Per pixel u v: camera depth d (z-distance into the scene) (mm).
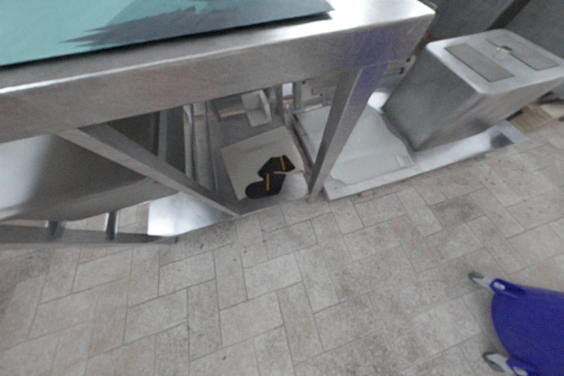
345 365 477
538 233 627
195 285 570
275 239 633
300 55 110
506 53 534
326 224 655
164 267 596
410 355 484
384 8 115
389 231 639
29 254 623
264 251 615
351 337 504
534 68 524
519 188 709
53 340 512
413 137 733
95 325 526
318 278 574
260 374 471
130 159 175
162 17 107
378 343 497
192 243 631
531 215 658
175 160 319
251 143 651
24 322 532
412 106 699
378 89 944
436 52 576
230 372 474
